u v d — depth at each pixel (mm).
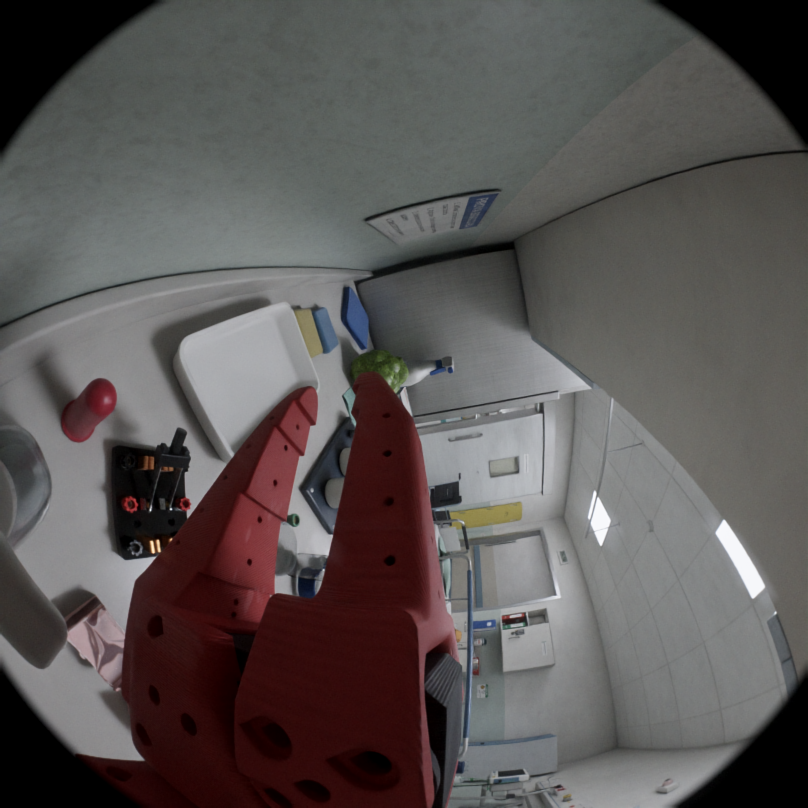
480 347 939
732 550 631
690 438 200
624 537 2090
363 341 815
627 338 312
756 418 99
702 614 706
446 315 904
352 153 111
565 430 3590
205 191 88
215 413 282
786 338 54
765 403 87
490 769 933
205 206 103
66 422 96
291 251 292
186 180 70
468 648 1006
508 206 304
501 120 89
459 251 877
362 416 59
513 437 3660
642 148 85
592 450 2944
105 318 117
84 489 110
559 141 108
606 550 2507
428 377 1016
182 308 240
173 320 228
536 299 703
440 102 72
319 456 507
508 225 464
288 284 433
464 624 2768
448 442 3823
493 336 915
